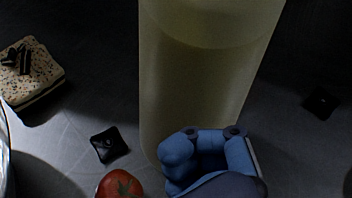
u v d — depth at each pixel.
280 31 0.682
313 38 0.680
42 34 0.654
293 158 0.587
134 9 0.685
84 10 0.679
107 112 0.601
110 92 0.616
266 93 0.630
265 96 0.628
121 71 0.632
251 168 0.208
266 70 0.648
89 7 0.682
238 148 0.221
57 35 0.654
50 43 0.647
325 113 0.610
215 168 0.247
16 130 0.582
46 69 0.579
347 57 0.667
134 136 0.588
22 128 0.584
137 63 0.640
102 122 0.594
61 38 0.652
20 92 0.561
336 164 0.586
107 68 0.633
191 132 0.238
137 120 0.599
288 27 0.687
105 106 0.605
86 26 0.665
